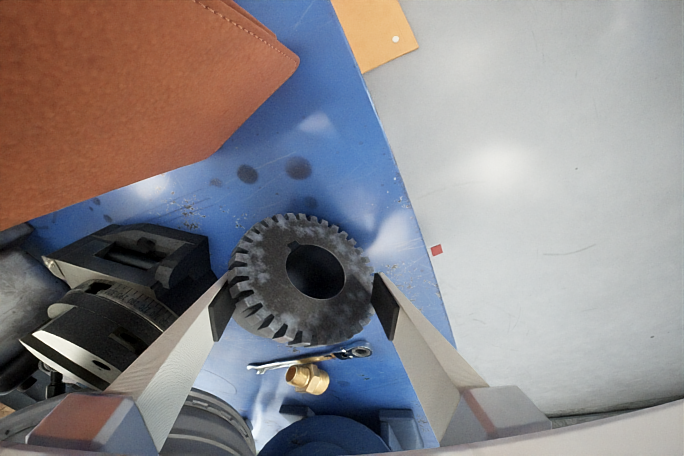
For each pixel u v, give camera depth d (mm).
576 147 723
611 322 1087
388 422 270
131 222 174
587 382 1383
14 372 154
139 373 52
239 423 187
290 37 100
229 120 107
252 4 95
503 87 675
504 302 1111
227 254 175
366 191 135
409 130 785
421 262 154
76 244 150
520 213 873
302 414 294
